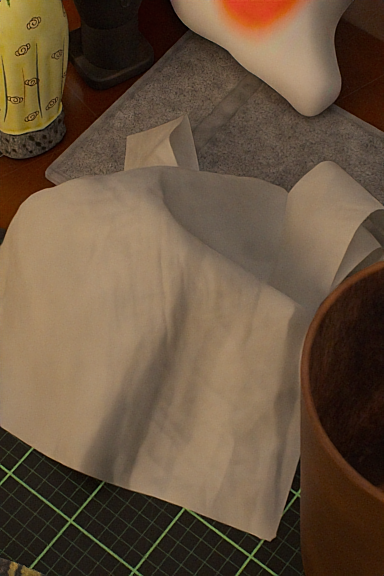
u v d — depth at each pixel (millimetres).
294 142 1122
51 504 920
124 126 1129
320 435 788
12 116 1083
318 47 1099
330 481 794
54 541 904
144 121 1133
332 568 839
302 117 1140
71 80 1167
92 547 902
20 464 938
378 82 1173
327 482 798
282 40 1090
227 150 1116
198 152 1114
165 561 897
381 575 805
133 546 903
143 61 1168
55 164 1102
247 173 1101
